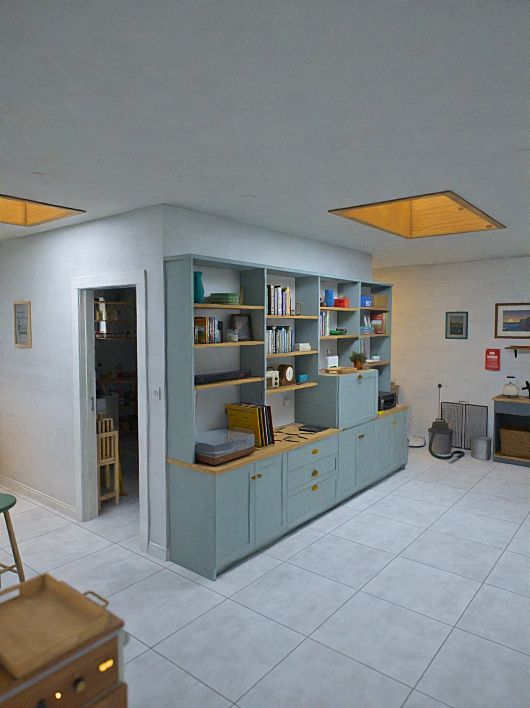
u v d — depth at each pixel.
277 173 2.696
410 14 1.306
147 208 3.474
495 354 6.328
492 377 6.412
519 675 2.375
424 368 6.981
